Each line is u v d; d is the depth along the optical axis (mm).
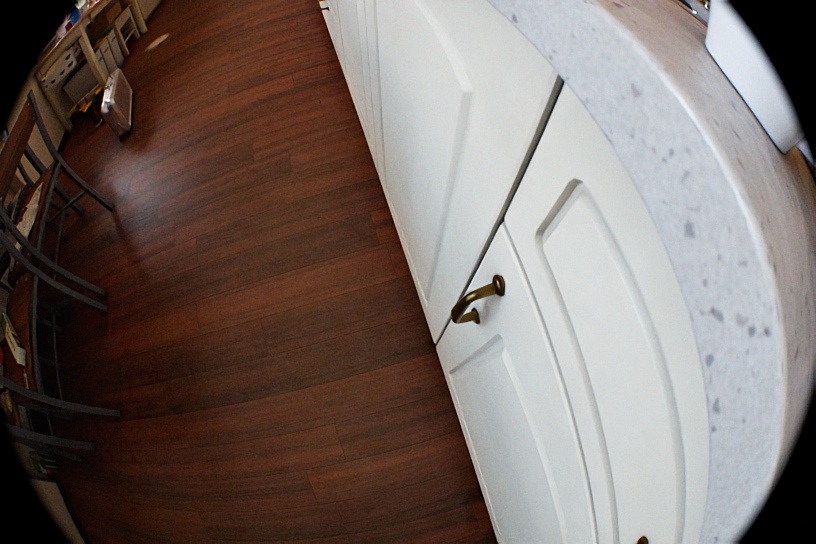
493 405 395
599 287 148
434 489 778
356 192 1022
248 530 719
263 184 1036
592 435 175
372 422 833
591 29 69
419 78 310
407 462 801
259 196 1022
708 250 60
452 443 816
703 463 76
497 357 337
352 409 842
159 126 1152
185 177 1056
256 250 968
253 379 860
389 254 964
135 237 988
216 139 1103
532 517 322
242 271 949
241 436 811
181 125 1141
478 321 364
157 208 1021
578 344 185
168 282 939
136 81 1311
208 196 1028
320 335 898
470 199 289
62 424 739
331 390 856
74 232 1007
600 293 148
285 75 1199
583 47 78
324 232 984
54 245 993
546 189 171
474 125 231
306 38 1285
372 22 405
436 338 689
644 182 78
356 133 1091
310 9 1388
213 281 940
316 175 1042
